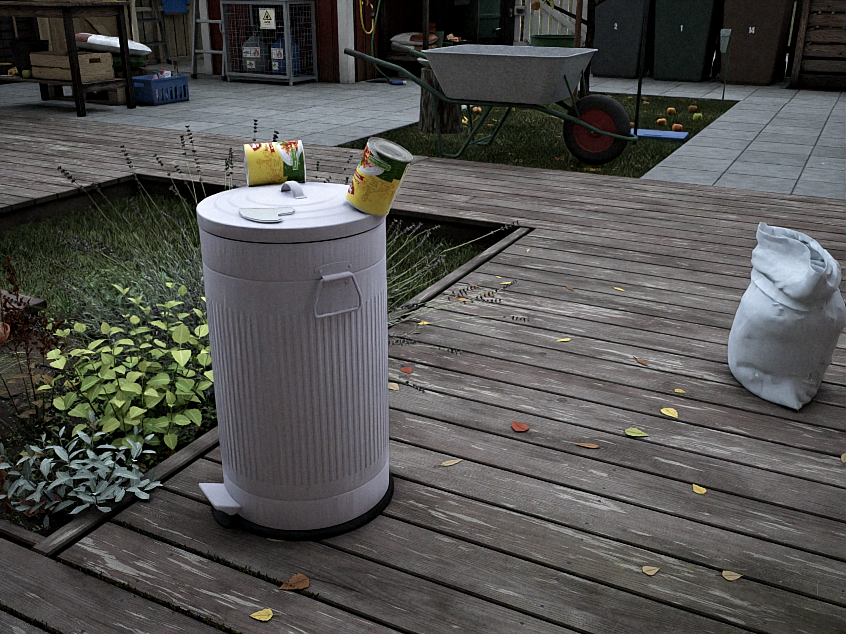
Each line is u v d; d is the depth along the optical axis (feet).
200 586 4.479
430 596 4.414
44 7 19.101
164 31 31.470
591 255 9.949
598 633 4.171
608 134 14.819
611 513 5.110
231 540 4.845
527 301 8.486
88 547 4.781
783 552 4.769
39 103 21.733
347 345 4.538
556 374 6.915
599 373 6.939
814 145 16.766
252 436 4.674
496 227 11.291
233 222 4.262
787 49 28.032
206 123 18.866
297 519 4.821
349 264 4.387
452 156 15.756
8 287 10.034
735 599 4.404
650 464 5.635
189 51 33.858
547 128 18.893
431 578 4.552
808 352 6.268
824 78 25.286
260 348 4.446
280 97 23.117
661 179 13.770
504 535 4.902
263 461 4.711
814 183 13.544
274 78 25.800
